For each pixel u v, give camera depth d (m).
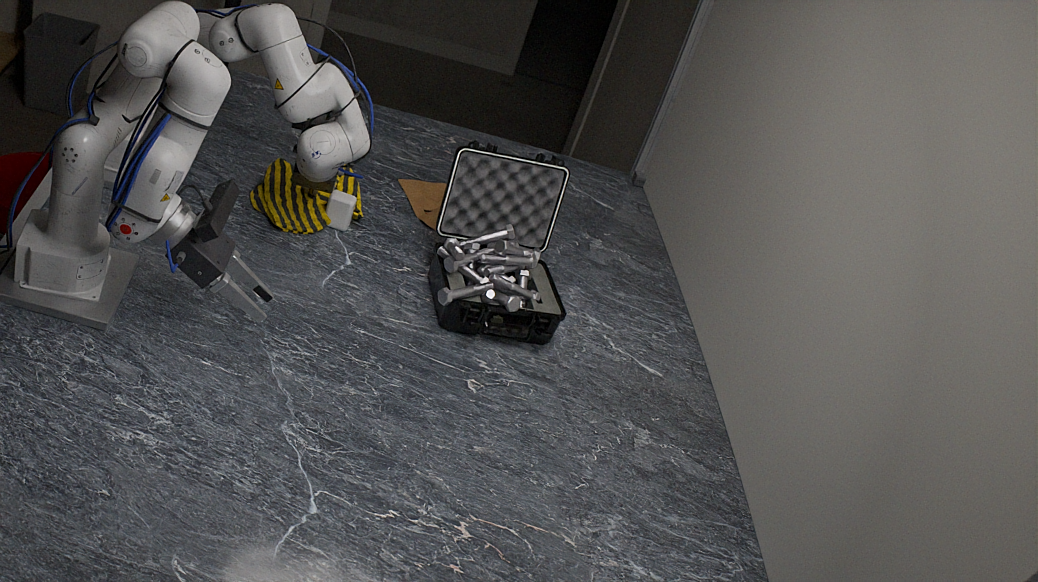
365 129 1.596
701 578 1.238
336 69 1.582
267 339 1.541
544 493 1.347
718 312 1.691
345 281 1.712
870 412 1.116
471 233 1.753
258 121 2.170
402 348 1.581
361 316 1.635
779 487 1.300
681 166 2.049
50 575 1.097
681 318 1.807
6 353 1.404
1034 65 0.922
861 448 1.114
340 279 1.715
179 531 1.189
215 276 1.438
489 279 1.633
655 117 2.209
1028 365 0.843
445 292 1.577
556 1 6.411
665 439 1.489
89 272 1.503
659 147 2.217
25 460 1.240
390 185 2.035
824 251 1.347
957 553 0.873
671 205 2.060
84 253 1.489
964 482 0.893
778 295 1.469
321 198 1.873
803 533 1.193
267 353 1.512
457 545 1.241
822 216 1.376
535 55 5.359
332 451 1.356
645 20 3.105
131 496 1.224
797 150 1.507
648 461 1.438
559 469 1.395
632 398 1.568
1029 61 0.931
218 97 1.298
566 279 1.850
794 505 1.241
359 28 5.030
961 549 0.869
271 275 1.688
